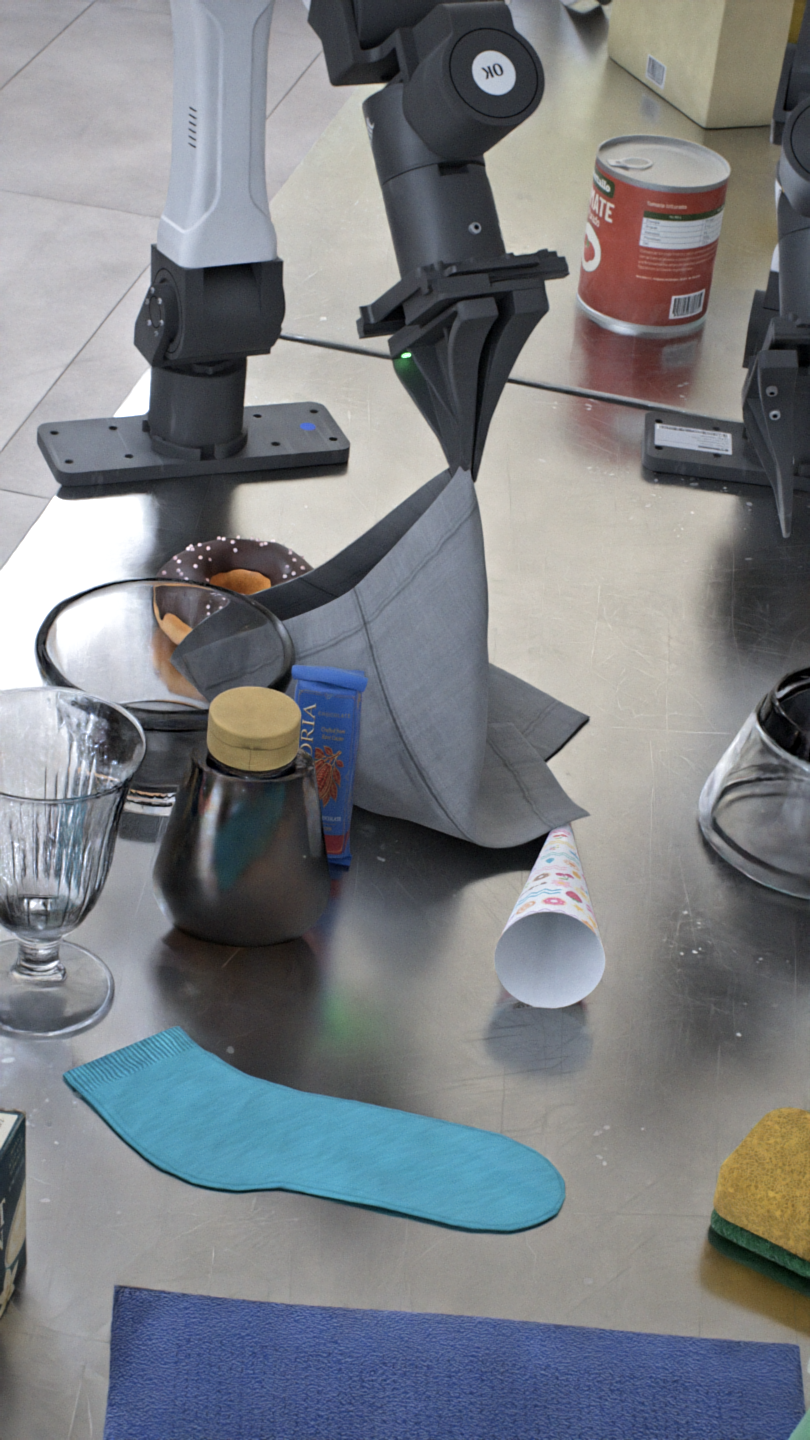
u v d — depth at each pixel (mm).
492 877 1523
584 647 1728
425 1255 1278
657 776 1619
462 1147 1338
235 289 1783
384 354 2040
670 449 1933
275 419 1912
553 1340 1233
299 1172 1312
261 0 1705
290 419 1914
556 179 2343
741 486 1922
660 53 2522
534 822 1559
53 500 1813
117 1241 1265
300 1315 1231
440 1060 1393
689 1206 1322
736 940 1498
